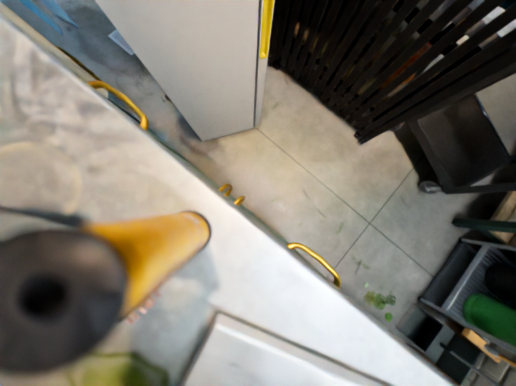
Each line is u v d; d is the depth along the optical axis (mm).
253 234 125
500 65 498
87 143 118
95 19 1010
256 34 466
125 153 120
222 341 105
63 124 118
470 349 998
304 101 1107
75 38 990
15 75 117
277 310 123
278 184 1049
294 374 108
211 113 759
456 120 984
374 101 839
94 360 109
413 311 1069
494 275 948
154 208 120
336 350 125
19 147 114
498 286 929
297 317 124
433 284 1084
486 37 476
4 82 116
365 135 1064
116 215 117
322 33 747
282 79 1103
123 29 363
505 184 754
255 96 757
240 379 104
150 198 120
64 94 119
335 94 956
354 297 1045
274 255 126
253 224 127
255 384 105
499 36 496
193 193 123
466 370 957
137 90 1004
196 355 109
